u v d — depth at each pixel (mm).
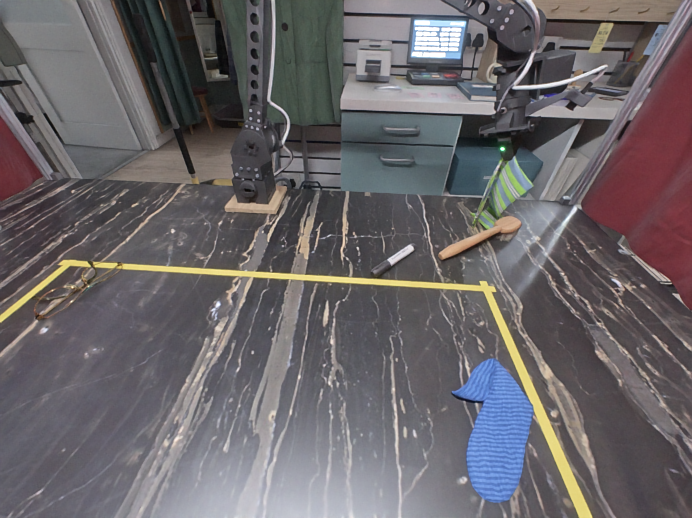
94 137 2928
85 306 496
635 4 1141
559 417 375
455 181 1281
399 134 1116
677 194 568
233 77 3445
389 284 553
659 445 352
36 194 788
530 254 635
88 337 450
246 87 1240
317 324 478
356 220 724
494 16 485
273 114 1316
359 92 1114
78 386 391
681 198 559
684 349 457
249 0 506
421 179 1231
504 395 379
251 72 578
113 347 437
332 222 715
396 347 448
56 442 340
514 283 564
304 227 695
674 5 1136
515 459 334
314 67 1196
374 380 407
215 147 3081
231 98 4061
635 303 530
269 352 437
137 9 2481
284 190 812
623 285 566
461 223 725
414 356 437
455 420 369
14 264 573
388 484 317
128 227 679
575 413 379
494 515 299
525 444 348
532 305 521
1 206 737
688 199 547
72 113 2811
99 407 371
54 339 446
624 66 1300
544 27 476
